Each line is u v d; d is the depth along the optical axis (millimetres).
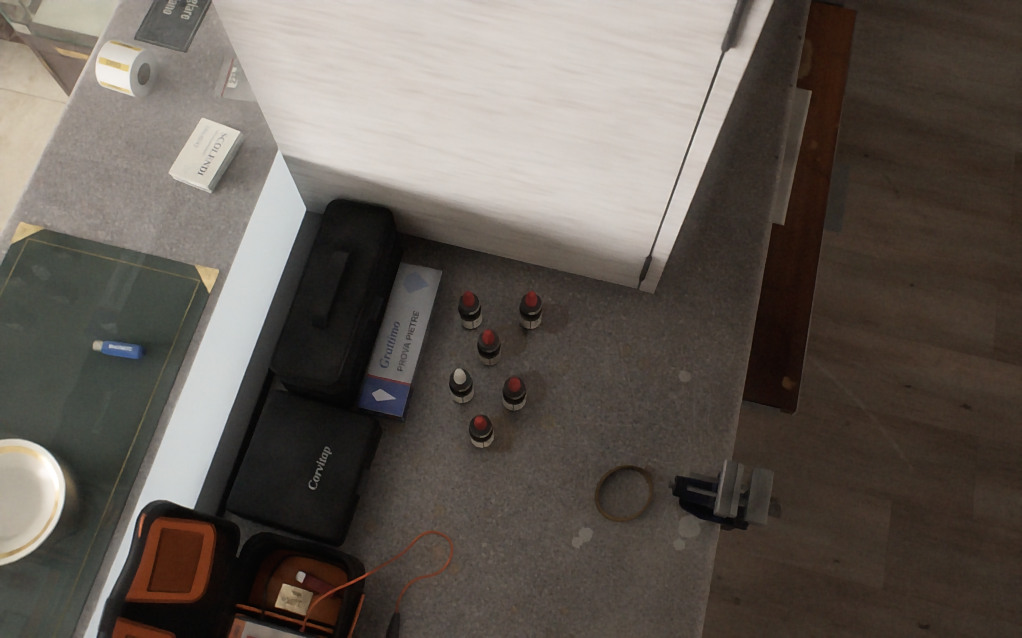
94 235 1077
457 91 753
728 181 1118
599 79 690
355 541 958
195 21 1187
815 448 2020
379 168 917
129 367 1018
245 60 789
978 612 1904
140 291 1051
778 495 1982
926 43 2409
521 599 941
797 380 1155
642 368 1031
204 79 1156
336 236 982
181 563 836
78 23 1924
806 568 1929
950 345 2112
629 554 959
